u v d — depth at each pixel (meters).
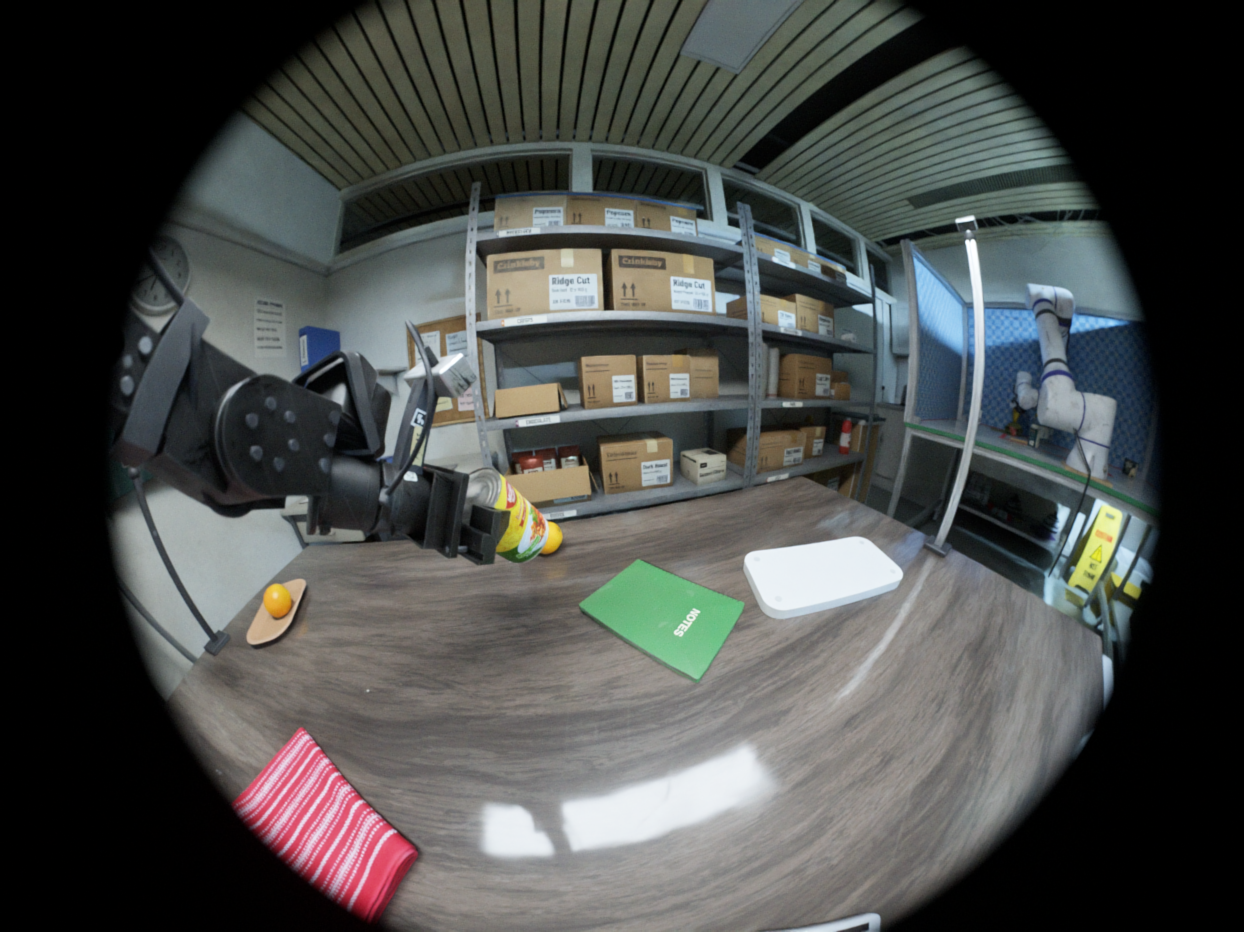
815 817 0.077
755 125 0.746
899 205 0.942
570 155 0.993
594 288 0.941
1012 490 0.967
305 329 0.651
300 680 0.130
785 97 0.516
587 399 1.048
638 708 0.227
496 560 0.496
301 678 0.134
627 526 0.623
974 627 0.170
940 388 1.016
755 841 0.073
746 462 1.276
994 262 0.679
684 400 1.196
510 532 0.258
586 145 0.964
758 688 0.232
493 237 0.728
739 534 0.558
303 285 0.616
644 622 0.342
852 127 0.499
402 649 0.258
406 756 0.122
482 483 0.257
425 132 0.529
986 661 0.115
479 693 0.227
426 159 0.724
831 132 0.605
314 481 0.082
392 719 0.156
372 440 0.138
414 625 0.306
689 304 1.035
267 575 0.447
